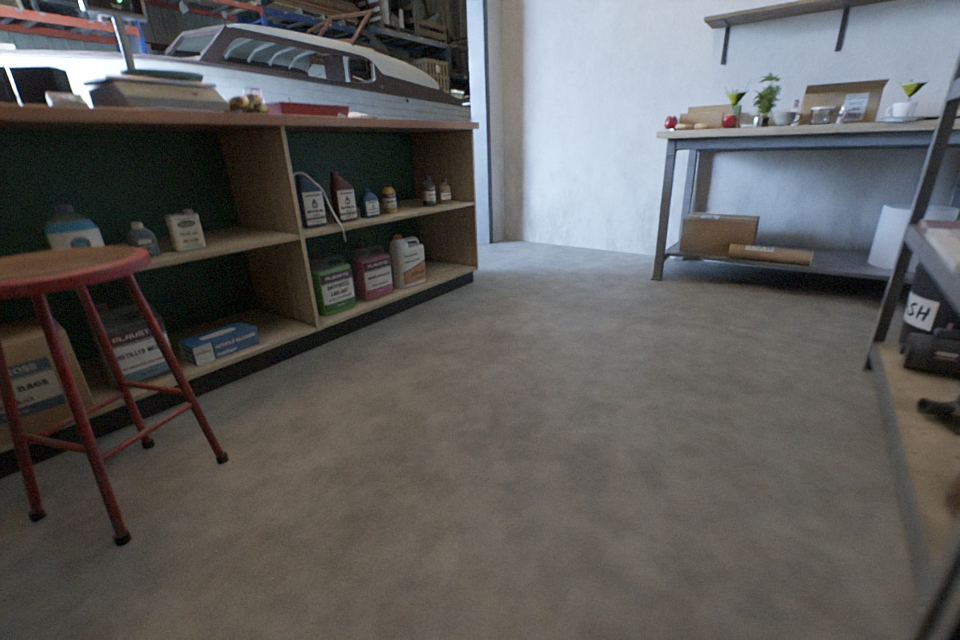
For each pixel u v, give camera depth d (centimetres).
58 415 126.5
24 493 116.8
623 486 113.0
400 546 97.9
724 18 252.5
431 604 85.3
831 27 245.1
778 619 80.8
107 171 163.8
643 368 171.4
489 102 359.4
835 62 248.4
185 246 154.3
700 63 285.5
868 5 234.3
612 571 90.7
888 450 123.0
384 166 268.1
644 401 149.7
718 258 260.1
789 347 184.9
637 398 151.5
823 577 88.2
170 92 141.2
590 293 258.5
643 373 167.7
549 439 131.9
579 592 86.7
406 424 141.1
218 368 161.5
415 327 217.2
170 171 179.8
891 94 239.4
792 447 125.4
